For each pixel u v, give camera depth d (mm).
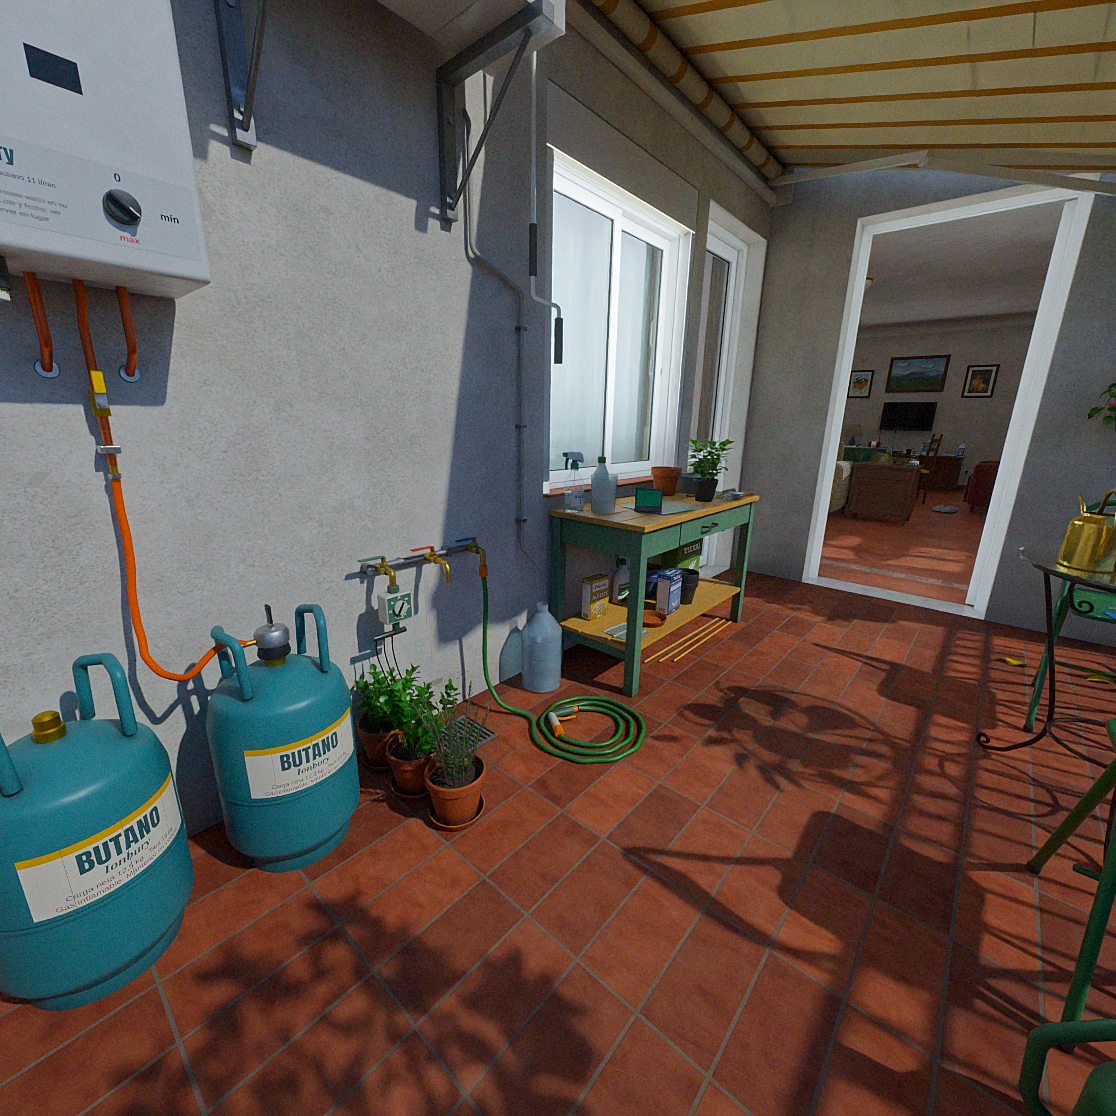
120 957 905
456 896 1135
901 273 5503
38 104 724
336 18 1181
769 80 2078
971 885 1187
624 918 1092
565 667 2183
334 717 1159
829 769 1574
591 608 2156
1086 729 1809
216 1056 845
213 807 1308
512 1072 832
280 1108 784
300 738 1095
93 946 872
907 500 5249
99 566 1048
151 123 814
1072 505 2497
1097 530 1225
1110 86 1642
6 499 932
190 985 949
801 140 2541
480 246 1592
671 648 2384
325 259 1261
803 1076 834
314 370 1291
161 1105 784
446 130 1404
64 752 862
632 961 1006
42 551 981
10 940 821
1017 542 2657
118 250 813
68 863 824
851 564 3859
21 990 850
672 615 2250
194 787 1265
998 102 1863
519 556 1995
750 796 1454
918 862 1246
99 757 882
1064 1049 872
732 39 1869
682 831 1326
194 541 1166
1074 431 2444
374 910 1099
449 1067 837
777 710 1890
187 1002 922
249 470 1223
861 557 4065
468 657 1890
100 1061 836
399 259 1403
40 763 839
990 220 4034
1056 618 1844
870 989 965
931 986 972
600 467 2102
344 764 1210
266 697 1085
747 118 2447
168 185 843
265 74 1101
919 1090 820
